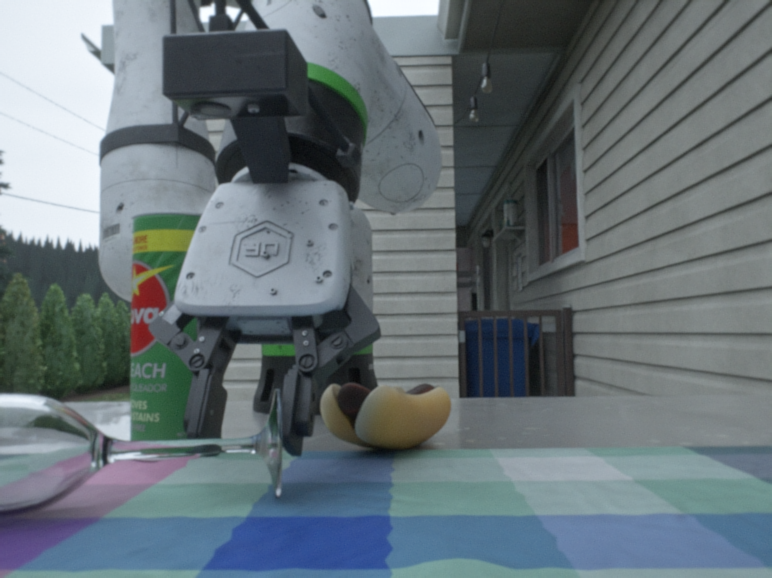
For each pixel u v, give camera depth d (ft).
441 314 11.549
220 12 1.143
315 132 1.363
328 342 1.227
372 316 1.255
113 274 2.200
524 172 15.619
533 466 1.396
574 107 10.963
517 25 10.895
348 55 1.529
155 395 1.506
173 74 1.080
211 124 11.884
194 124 2.379
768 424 1.961
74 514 1.073
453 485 1.235
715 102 6.171
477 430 1.928
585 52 10.532
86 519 1.043
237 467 1.432
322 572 0.797
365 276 2.509
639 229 8.154
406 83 1.836
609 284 9.509
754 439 1.704
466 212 27.956
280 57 1.062
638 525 0.968
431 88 11.830
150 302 1.524
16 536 0.959
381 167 1.857
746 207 5.646
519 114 15.346
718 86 6.038
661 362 7.512
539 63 12.423
